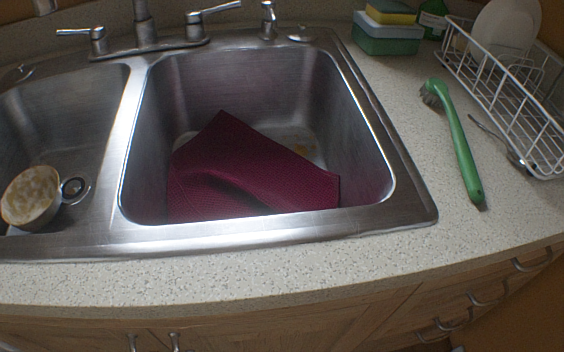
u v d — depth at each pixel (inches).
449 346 43.39
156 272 12.35
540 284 26.85
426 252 13.43
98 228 13.31
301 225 13.99
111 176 15.23
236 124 28.47
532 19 18.52
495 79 24.23
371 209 14.67
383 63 23.51
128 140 16.89
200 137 27.98
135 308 11.48
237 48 23.65
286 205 22.87
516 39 19.99
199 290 12.02
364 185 19.65
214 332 19.50
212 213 23.16
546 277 26.05
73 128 25.59
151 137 21.17
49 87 22.15
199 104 26.58
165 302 11.60
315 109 27.69
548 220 14.70
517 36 19.75
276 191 24.65
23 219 21.04
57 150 26.69
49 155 26.34
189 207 23.18
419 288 19.20
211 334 19.79
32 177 22.26
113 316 12.02
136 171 17.46
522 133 19.55
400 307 21.85
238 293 12.05
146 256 12.69
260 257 13.06
